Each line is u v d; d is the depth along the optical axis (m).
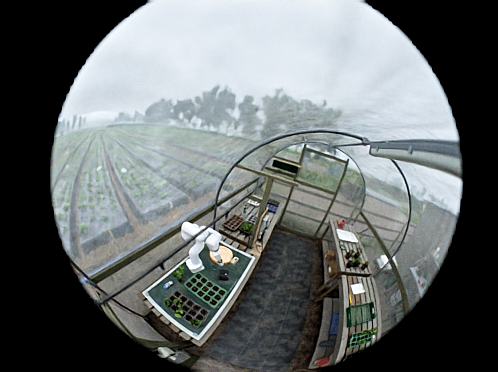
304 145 2.456
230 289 0.799
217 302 0.608
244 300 1.193
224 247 1.247
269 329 0.749
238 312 0.982
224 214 0.864
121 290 0.119
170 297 0.492
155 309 0.340
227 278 0.855
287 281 1.612
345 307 0.560
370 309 0.370
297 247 2.480
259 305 1.140
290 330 0.714
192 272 0.849
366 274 0.957
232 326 0.745
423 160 0.159
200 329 0.344
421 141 0.170
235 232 1.608
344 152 2.155
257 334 0.661
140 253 0.556
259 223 1.184
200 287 0.697
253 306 1.113
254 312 1.016
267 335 0.649
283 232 2.948
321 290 1.282
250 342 0.523
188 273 0.824
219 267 1.005
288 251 2.334
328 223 2.393
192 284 0.697
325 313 0.805
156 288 0.525
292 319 0.902
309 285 1.521
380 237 1.243
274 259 2.081
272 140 1.067
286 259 2.112
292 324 0.815
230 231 1.603
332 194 2.433
